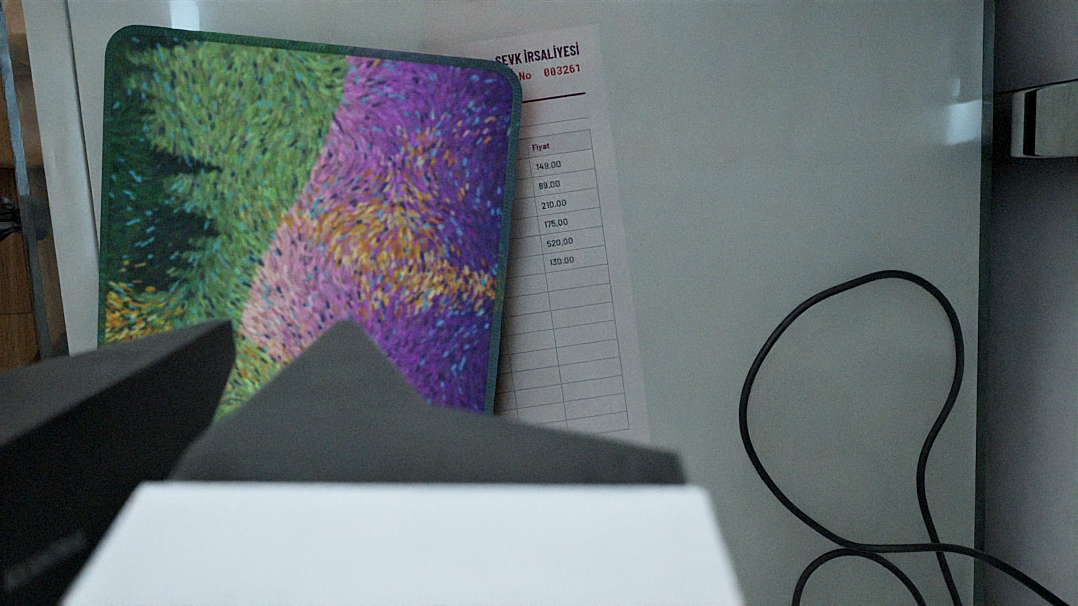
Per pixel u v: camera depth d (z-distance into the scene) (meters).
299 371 0.089
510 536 0.053
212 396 0.111
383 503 0.055
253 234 0.349
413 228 0.350
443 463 0.064
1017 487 0.417
